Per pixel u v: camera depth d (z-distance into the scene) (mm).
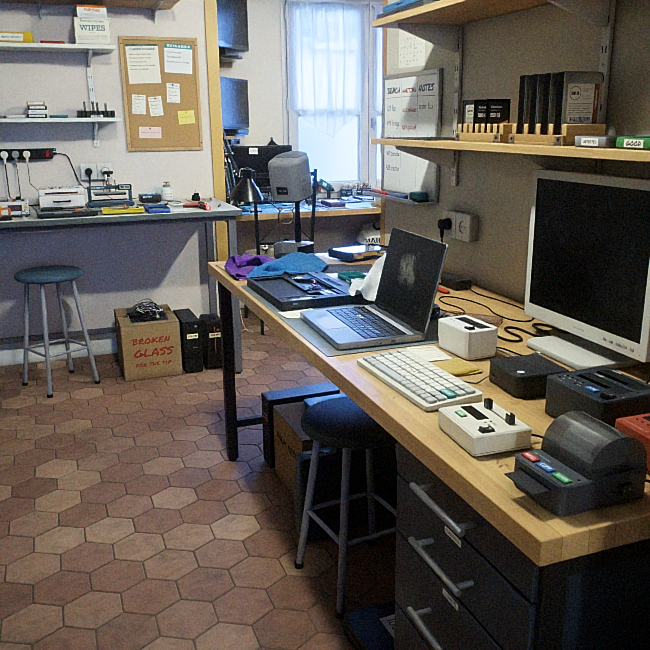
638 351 1440
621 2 1630
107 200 3908
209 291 4354
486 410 1230
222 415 3376
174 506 2582
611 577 1027
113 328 4205
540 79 1634
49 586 2144
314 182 4478
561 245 1635
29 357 4131
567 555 935
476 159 2245
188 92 4078
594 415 1188
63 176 3968
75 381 3838
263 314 2056
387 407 1341
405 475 1326
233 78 4654
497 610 1072
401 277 1874
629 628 1069
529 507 992
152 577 2182
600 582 1022
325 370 1610
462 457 1140
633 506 992
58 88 3851
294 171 2582
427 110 2472
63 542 2369
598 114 1601
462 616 1177
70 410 3453
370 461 2202
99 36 3646
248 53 4879
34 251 4011
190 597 2088
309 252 2717
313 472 2113
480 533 1095
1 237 3934
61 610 2039
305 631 1945
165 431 3211
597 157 1399
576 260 1592
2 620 2002
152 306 3912
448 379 1414
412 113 2573
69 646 1898
